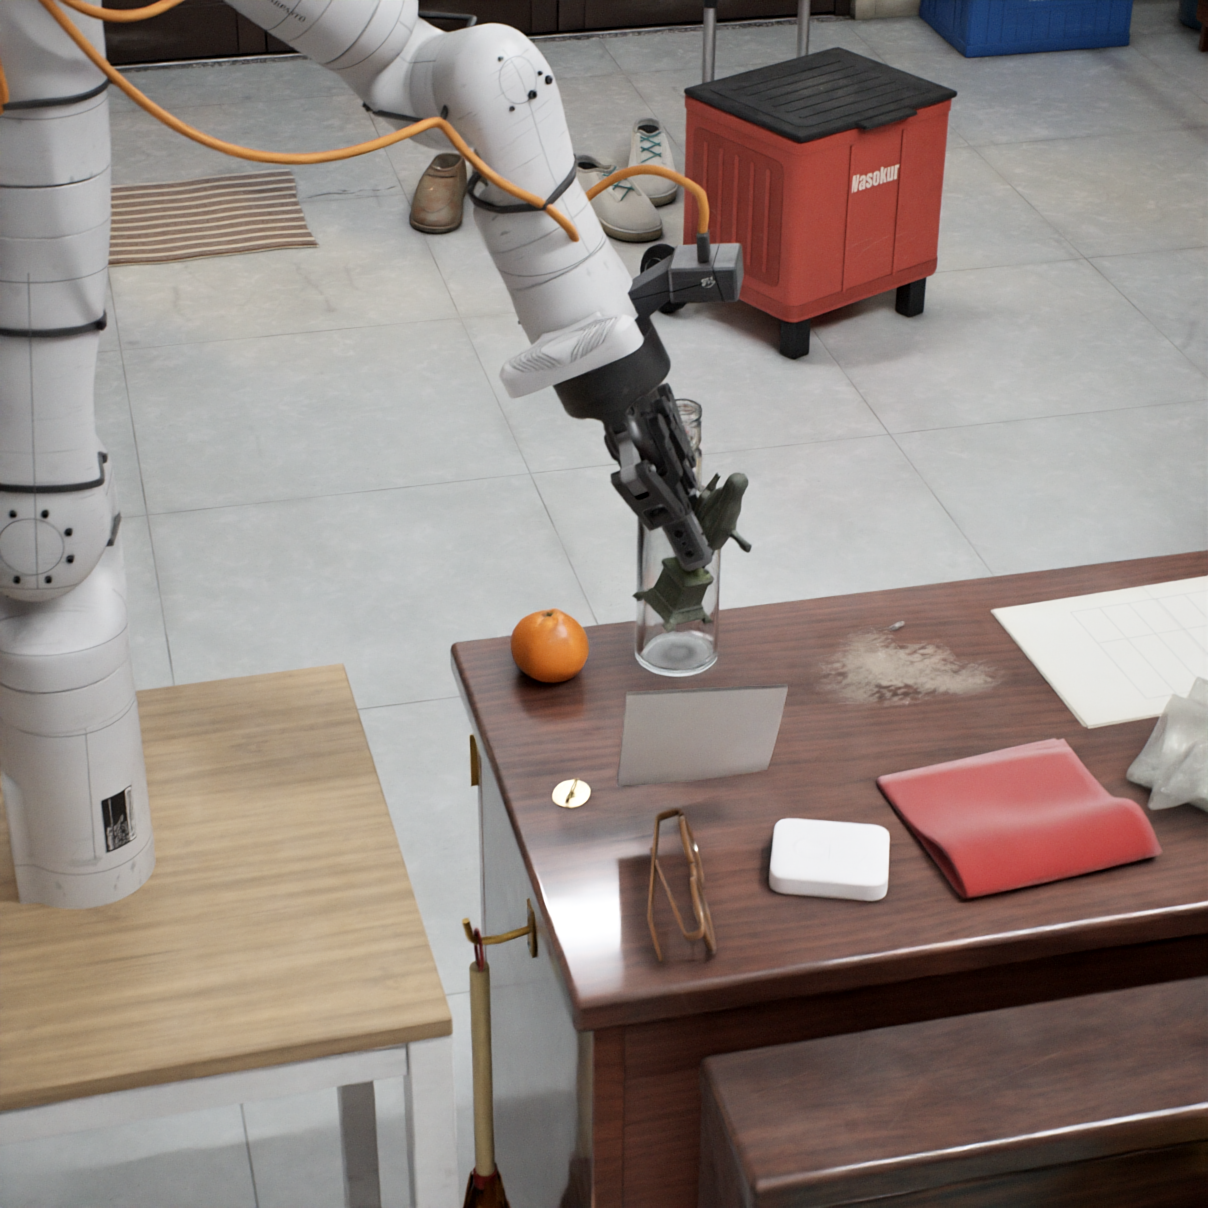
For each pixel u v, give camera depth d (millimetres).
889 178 4081
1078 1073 1488
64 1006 1510
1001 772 1714
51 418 1393
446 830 2994
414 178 4848
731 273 1460
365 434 3899
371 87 1421
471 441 3880
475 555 3571
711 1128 1501
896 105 4027
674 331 4238
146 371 4092
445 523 3652
